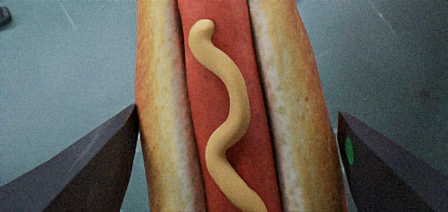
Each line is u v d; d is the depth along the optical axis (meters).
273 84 0.100
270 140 0.102
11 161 0.232
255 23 0.105
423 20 0.243
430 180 0.076
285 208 0.100
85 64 0.258
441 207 0.068
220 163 0.095
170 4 0.110
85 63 0.258
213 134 0.097
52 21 0.277
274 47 0.101
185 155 0.103
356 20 0.249
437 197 0.071
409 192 0.075
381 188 0.086
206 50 0.098
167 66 0.107
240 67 0.100
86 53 0.261
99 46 0.263
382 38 0.241
